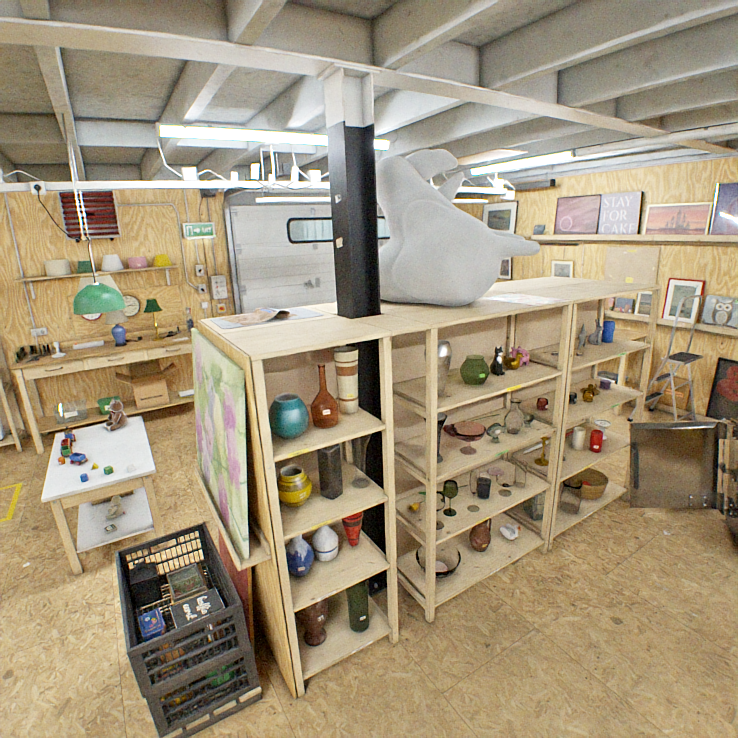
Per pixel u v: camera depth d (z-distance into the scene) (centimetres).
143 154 393.4
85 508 285.6
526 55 175.8
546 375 214.7
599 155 385.1
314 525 160.2
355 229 184.5
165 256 455.6
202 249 490.1
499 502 225.3
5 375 413.0
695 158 373.3
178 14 132.9
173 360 500.9
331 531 189.2
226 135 241.3
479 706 169.4
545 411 251.5
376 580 238.4
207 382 178.9
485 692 175.0
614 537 262.7
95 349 423.6
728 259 367.9
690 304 399.4
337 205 179.3
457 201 405.5
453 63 190.4
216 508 181.3
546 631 201.9
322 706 172.2
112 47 129.7
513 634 201.6
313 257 557.4
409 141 339.9
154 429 447.5
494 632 203.4
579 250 491.7
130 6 125.7
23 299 411.3
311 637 190.4
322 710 170.6
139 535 282.4
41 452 400.2
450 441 220.6
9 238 394.2
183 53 139.3
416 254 193.8
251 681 168.8
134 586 179.4
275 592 160.6
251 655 165.9
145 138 287.2
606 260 464.6
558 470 239.4
